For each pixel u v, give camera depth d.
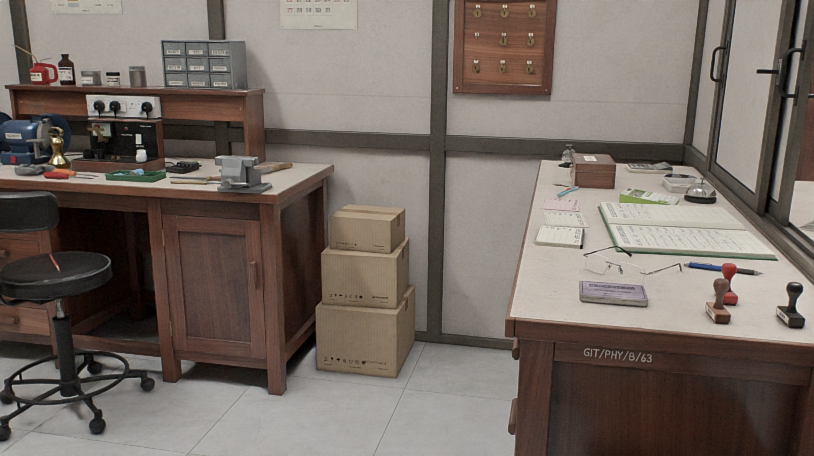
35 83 3.131
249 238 2.561
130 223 3.275
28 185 2.672
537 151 2.874
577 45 2.761
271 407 2.618
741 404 1.144
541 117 2.861
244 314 2.655
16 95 3.149
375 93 2.981
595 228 1.667
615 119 2.801
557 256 1.447
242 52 2.989
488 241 3.041
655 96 2.748
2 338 2.935
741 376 1.095
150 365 2.944
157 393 2.713
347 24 2.930
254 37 3.032
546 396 1.170
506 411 2.607
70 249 2.924
